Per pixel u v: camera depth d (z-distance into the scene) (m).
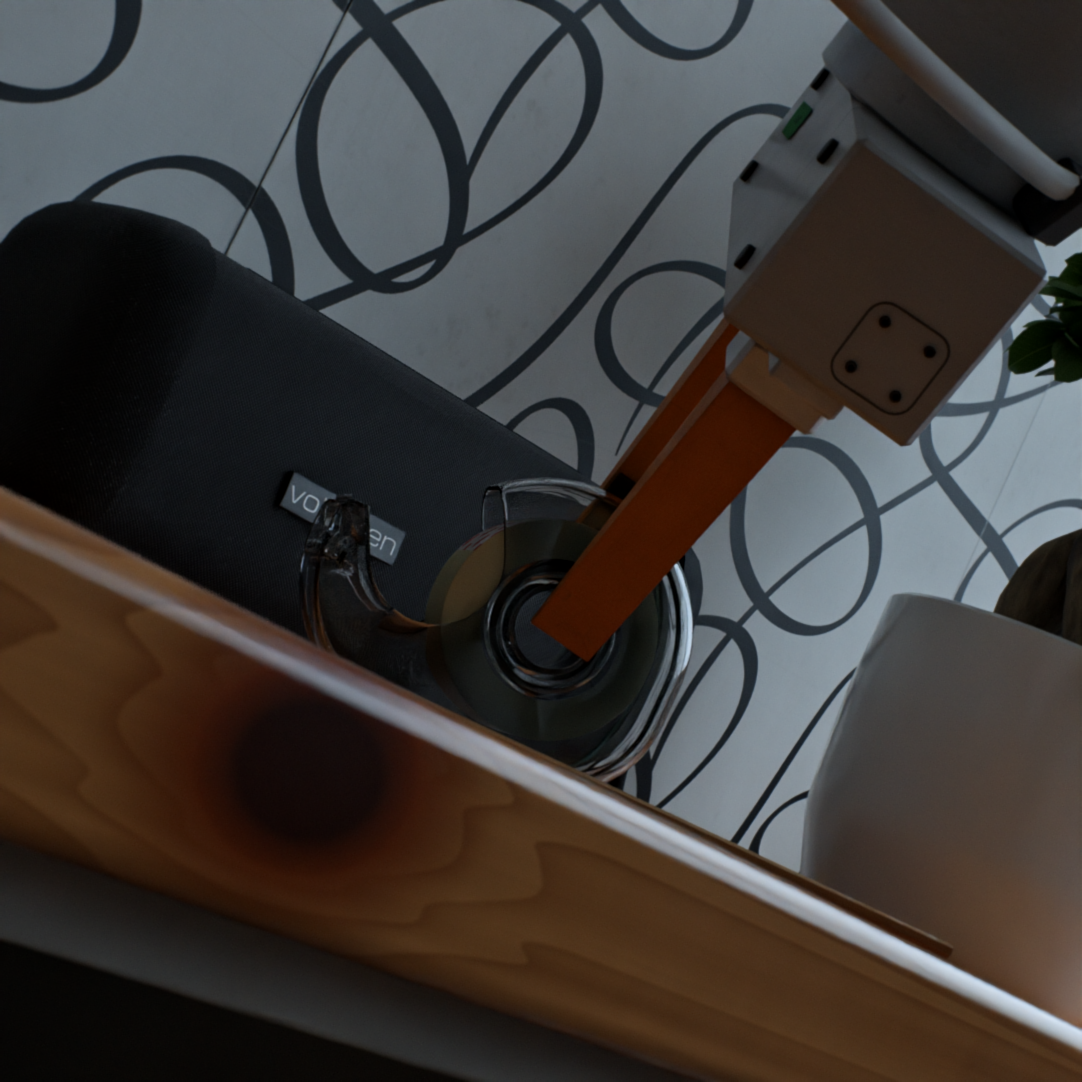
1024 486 1.287
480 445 0.757
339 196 0.876
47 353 0.666
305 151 0.859
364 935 0.249
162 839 0.224
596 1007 0.282
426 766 0.249
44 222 0.695
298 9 0.840
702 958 0.296
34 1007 0.492
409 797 0.248
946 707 0.989
